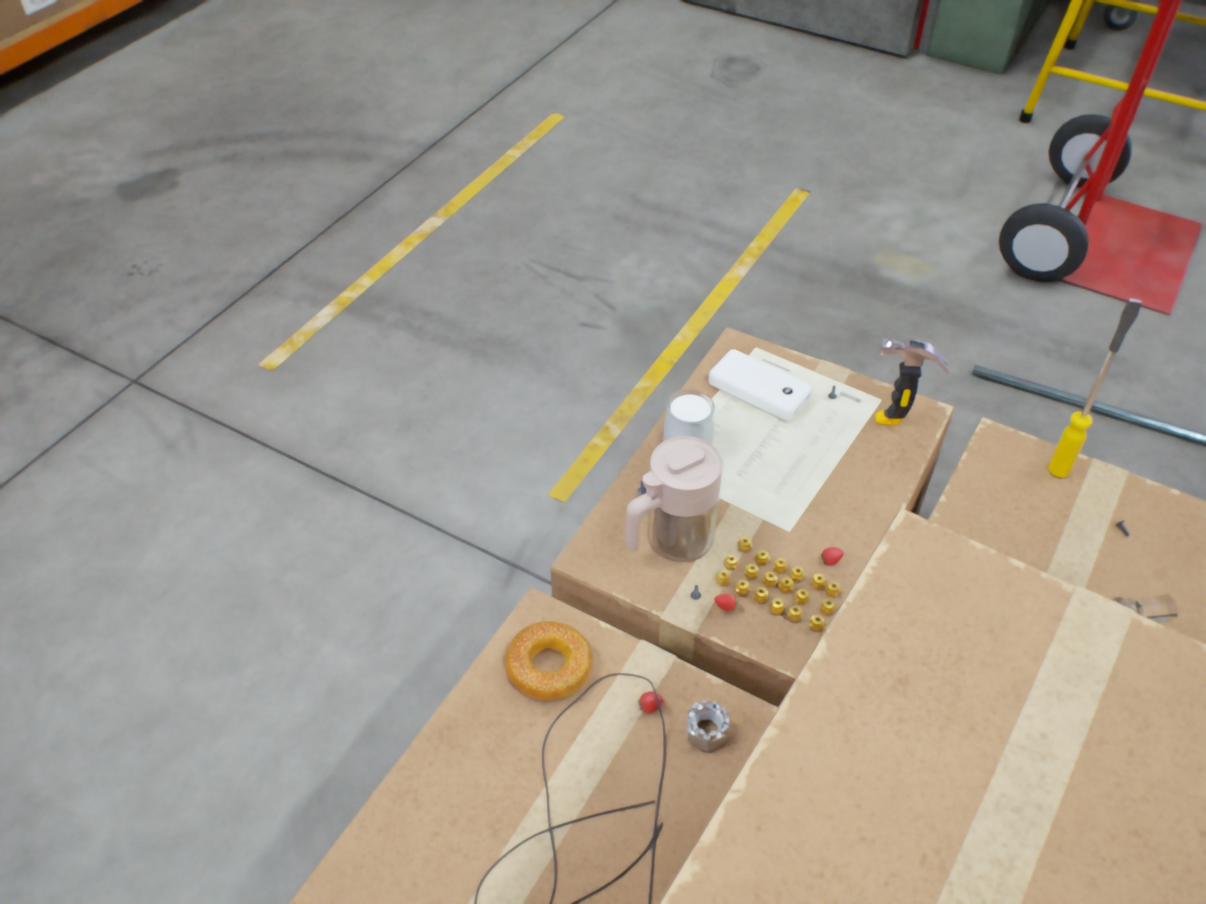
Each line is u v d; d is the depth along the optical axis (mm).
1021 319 2517
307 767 1766
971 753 823
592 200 2847
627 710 1261
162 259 2682
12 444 2258
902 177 2915
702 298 2573
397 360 2429
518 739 1237
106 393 2360
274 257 2686
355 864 1140
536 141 3041
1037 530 1440
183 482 2185
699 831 1163
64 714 1833
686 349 2451
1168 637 893
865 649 886
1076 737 832
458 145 3030
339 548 2070
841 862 767
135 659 1905
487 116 3134
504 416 2309
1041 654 882
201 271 2649
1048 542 1427
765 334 2485
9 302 2571
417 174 2932
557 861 1142
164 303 2567
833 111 3146
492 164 2964
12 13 3025
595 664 1303
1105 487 1490
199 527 2106
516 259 2677
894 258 2675
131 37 3467
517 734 1241
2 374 2402
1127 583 1381
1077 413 1437
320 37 3463
